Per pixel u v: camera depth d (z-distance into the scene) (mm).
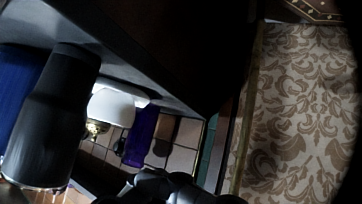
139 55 280
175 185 96
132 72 302
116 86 369
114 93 397
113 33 234
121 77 351
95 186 612
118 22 263
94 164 776
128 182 112
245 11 644
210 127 577
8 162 199
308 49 494
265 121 501
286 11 570
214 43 622
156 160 621
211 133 569
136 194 101
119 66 289
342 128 385
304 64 489
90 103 392
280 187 426
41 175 206
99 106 376
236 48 615
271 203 424
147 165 634
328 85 435
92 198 530
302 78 481
